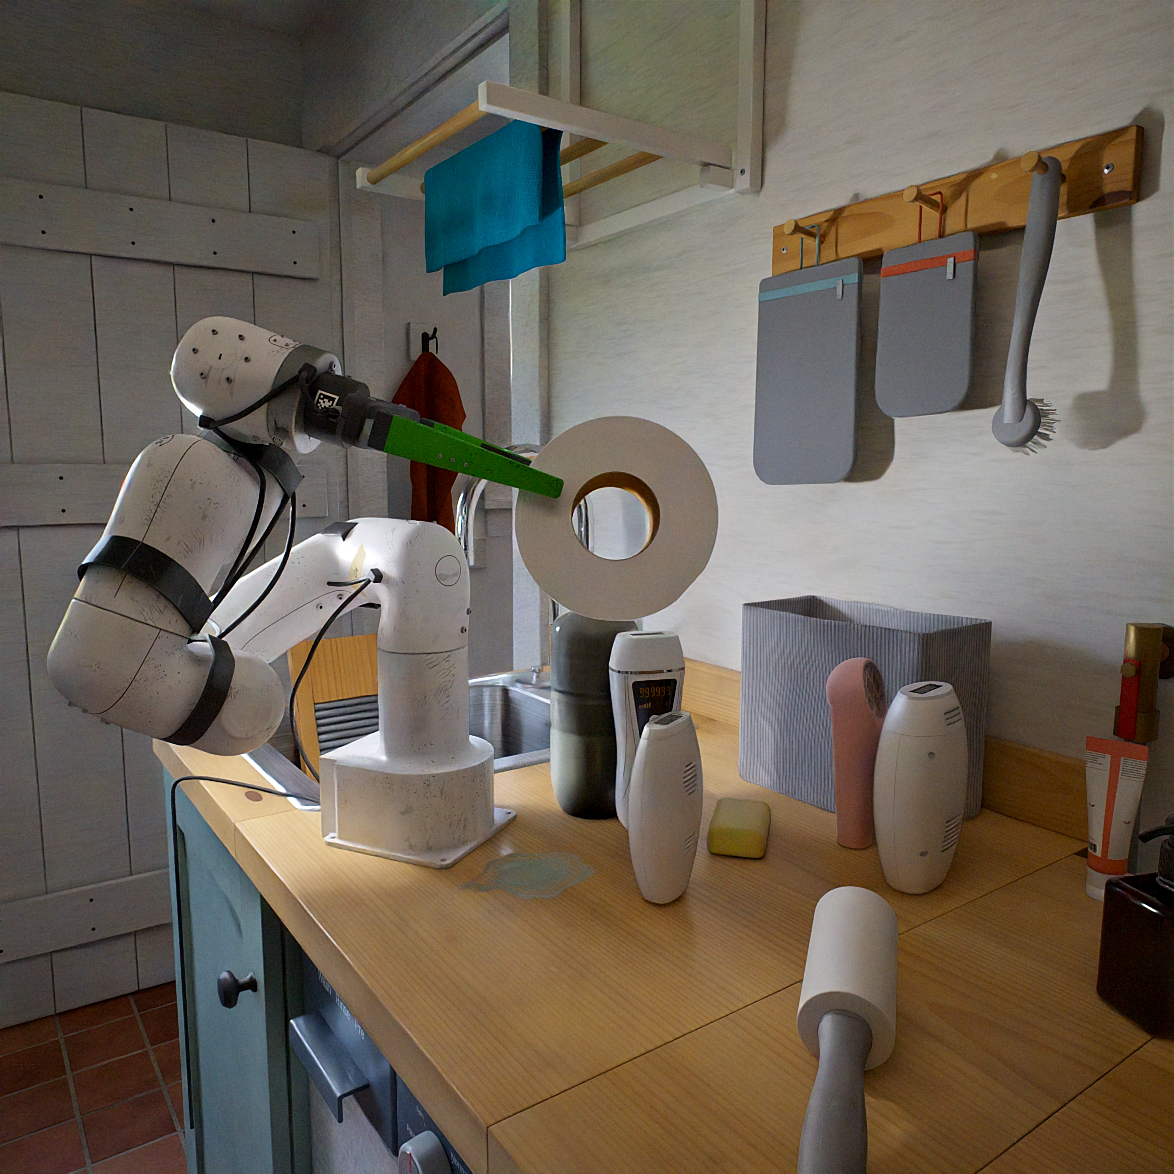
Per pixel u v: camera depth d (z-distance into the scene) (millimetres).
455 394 2562
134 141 1980
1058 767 834
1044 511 846
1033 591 860
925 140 917
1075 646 832
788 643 909
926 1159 444
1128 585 790
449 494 2614
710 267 1179
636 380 1318
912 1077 504
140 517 619
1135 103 758
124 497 628
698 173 1184
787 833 837
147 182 2002
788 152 1061
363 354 2338
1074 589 829
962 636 828
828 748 878
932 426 934
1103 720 816
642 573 633
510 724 1381
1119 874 701
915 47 918
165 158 2016
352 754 821
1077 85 795
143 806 2141
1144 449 772
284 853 791
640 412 1316
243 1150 1009
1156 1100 486
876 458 992
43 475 1940
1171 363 751
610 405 1373
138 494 622
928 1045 532
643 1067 511
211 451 641
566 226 1359
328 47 2169
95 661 602
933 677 803
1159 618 772
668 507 635
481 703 1390
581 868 763
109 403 2010
